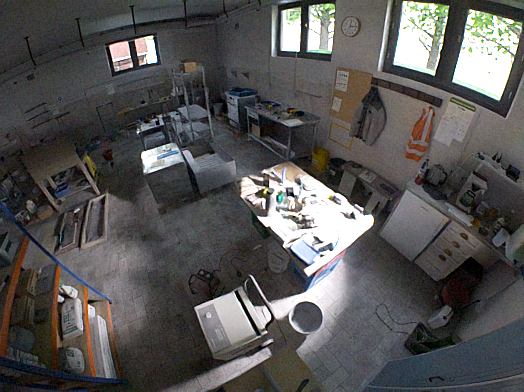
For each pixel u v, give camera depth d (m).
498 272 1.109
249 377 0.680
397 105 1.950
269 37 3.310
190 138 3.263
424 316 1.387
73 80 3.503
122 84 4.323
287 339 1.410
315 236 1.437
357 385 1.031
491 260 1.323
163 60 4.767
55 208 2.569
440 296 1.509
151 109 5.418
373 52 1.891
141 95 4.940
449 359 0.519
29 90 2.758
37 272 0.856
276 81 3.730
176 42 4.649
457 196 1.500
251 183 1.875
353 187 2.716
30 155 1.792
